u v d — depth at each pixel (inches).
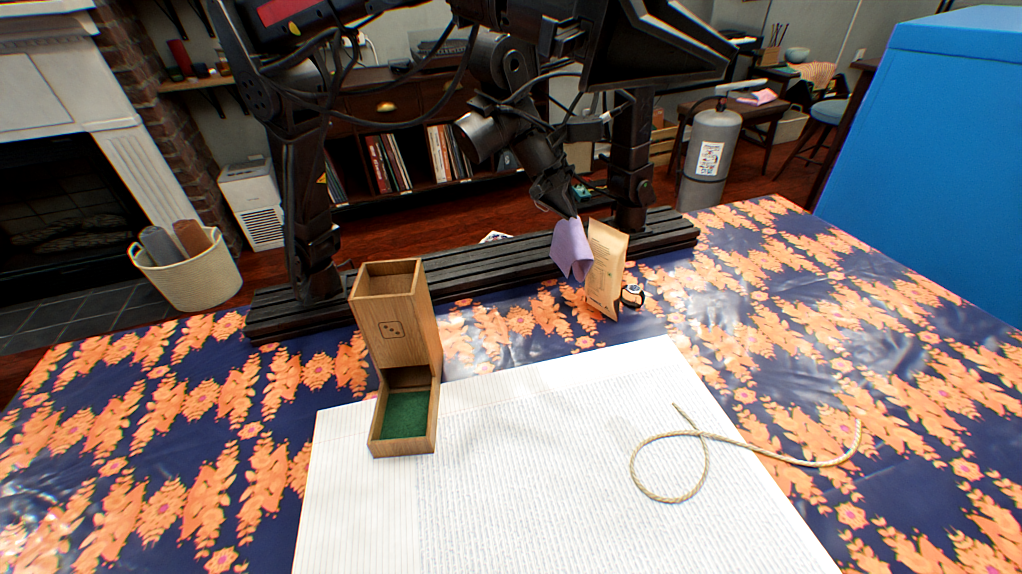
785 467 20.19
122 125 68.56
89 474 21.79
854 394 23.13
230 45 17.25
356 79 80.11
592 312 29.36
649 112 27.63
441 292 30.12
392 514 19.43
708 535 18.06
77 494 20.98
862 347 25.68
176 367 27.34
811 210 93.05
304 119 20.09
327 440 22.60
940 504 18.55
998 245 44.59
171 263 73.82
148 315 76.55
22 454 22.91
